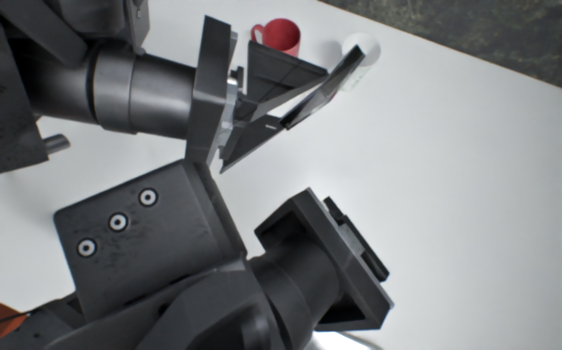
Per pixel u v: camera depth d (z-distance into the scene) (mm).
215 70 132
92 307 85
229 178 493
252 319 74
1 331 986
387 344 438
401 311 449
